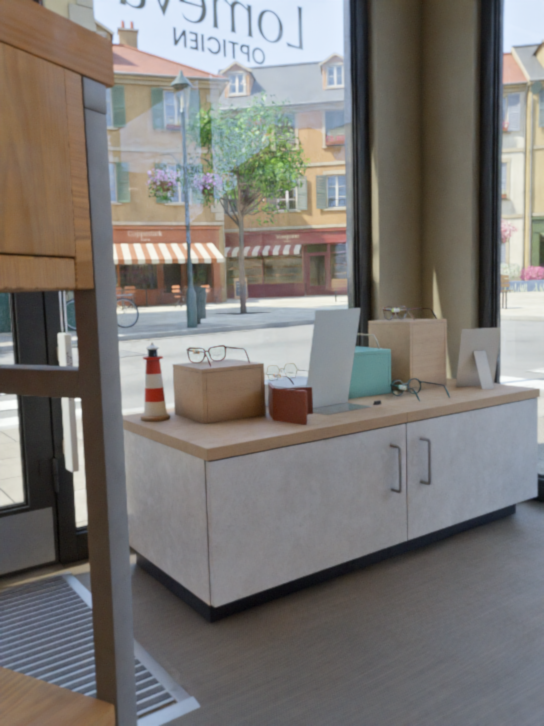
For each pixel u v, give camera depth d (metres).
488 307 2.512
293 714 1.226
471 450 2.013
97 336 0.481
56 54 0.441
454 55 2.497
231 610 1.606
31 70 0.419
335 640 1.479
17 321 1.833
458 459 1.979
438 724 1.187
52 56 0.438
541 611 1.589
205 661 1.411
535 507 2.339
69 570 1.910
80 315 0.487
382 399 2.058
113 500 0.499
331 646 1.455
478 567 1.846
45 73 0.429
